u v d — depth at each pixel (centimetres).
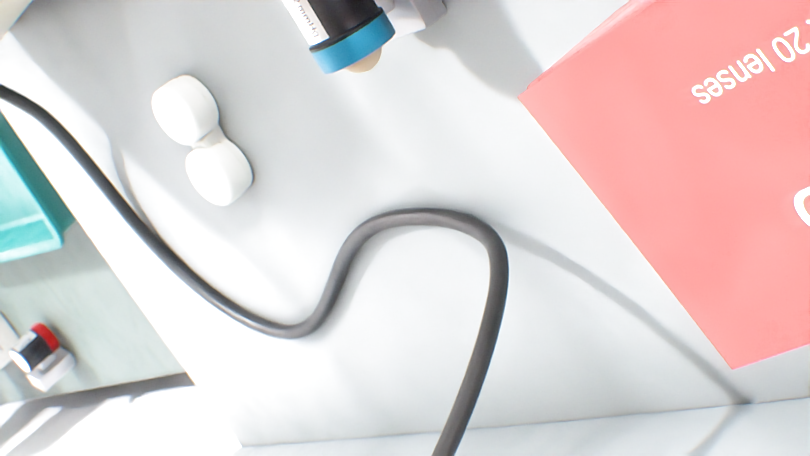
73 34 62.8
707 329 33.5
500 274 47.8
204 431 91.2
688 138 30.2
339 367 64.7
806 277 30.3
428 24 45.2
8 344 114.8
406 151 51.7
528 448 54.9
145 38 58.9
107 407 115.1
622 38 29.7
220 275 67.0
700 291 32.8
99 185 67.4
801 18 26.4
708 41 28.2
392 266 56.9
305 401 69.1
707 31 28.1
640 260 46.9
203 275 68.2
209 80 57.6
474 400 45.1
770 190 29.5
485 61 46.1
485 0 44.4
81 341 106.8
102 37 61.2
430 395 60.9
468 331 56.1
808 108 27.5
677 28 28.5
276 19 52.1
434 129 49.9
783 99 27.8
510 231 50.5
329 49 43.7
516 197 49.2
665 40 28.9
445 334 57.3
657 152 31.0
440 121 49.4
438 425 62.0
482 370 45.6
